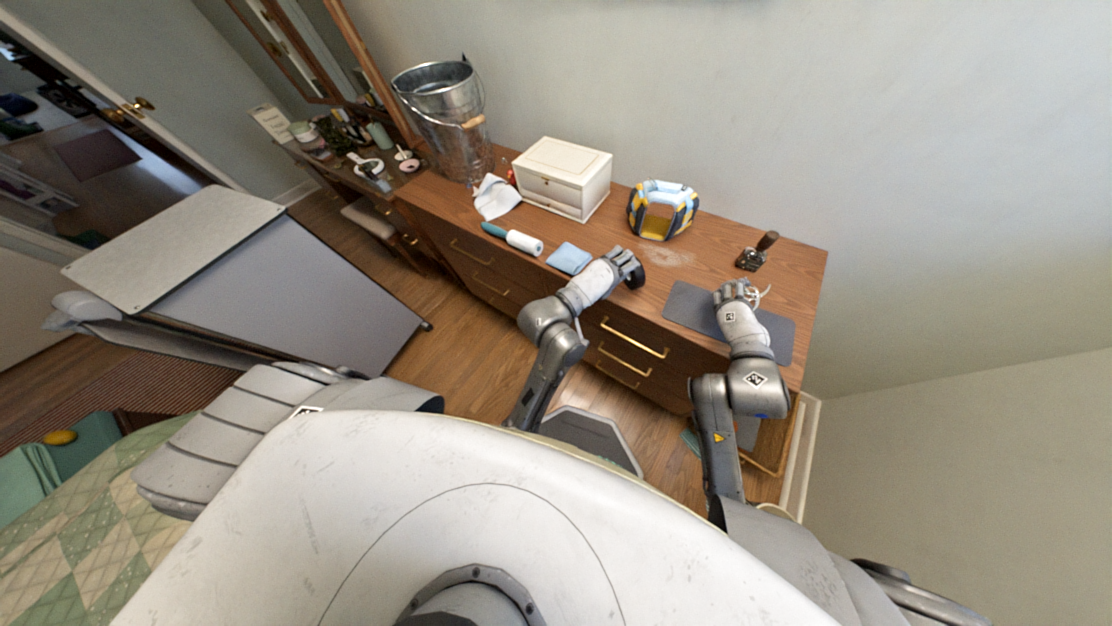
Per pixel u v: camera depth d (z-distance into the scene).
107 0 1.351
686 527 0.101
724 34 0.479
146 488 0.150
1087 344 0.531
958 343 0.663
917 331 0.696
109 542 0.596
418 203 0.853
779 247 0.676
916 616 0.122
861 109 0.458
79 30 1.330
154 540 0.585
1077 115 0.358
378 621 0.091
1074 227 0.430
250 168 2.004
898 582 0.140
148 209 2.352
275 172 2.123
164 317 0.648
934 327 0.665
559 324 0.415
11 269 1.395
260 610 0.094
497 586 0.094
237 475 0.118
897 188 0.509
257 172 2.043
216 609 0.095
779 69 0.475
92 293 0.648
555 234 0.744
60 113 3.728
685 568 0.094
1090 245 0.435
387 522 0.105
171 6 1.490
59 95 3.475
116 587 0.555
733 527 0.144
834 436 0.995
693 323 0.572
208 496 0.150
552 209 0.785
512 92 0.816
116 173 2.728
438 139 0.757
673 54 0.539
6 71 4.131
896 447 0.778
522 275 0.836
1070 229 0.434
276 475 0.116
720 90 0.542
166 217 0.792
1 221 1.380
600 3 0.541
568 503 0.105
